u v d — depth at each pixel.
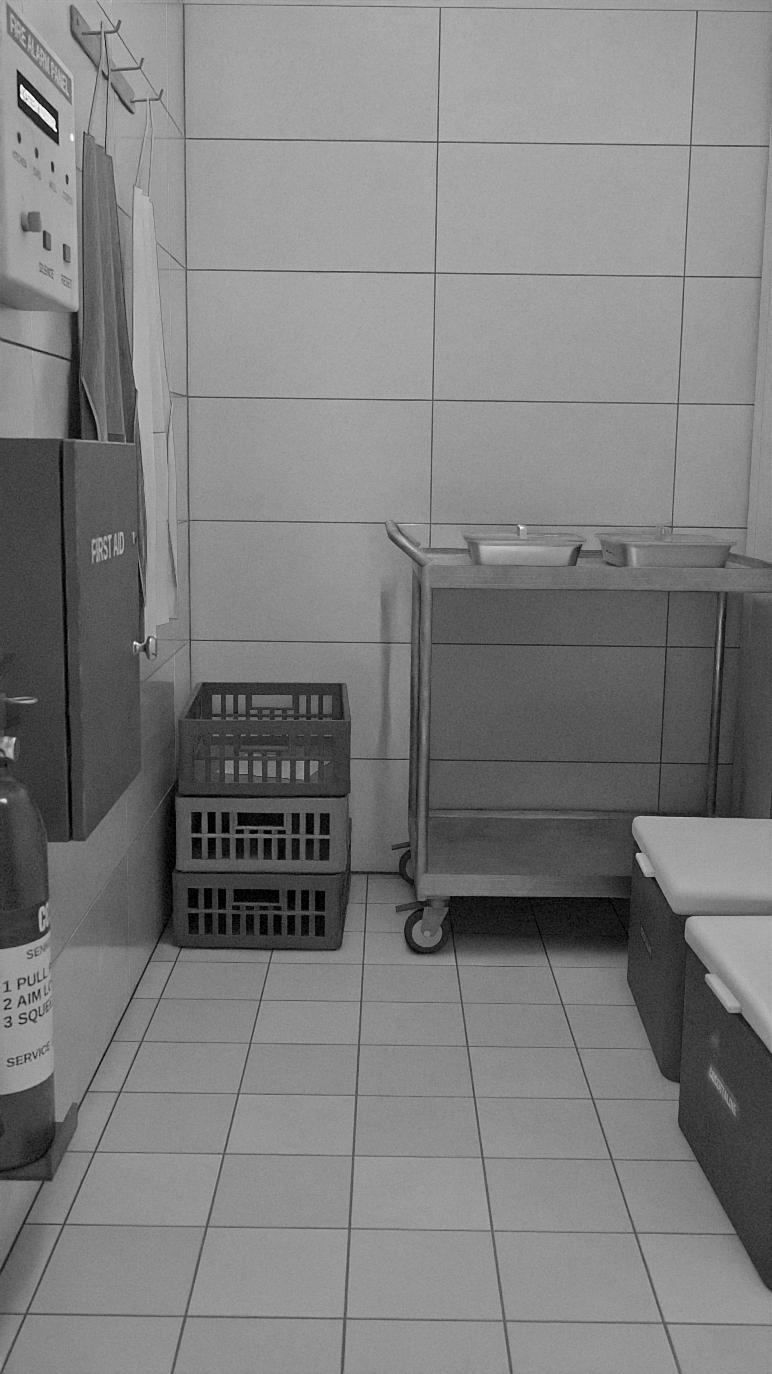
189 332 3.268
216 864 2.911
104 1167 2.037
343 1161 2.064
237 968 2.837
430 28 3.152
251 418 3.302
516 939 3.032
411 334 3.268
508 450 3.312
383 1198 1.962
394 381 3.286
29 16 1.824
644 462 3.316
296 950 2.946
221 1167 2.046
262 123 3.188
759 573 2.777
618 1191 1.989
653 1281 1.772
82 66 2.137
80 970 2.216
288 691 3.349
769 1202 1.745
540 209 3.218
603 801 3.458
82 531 1.517
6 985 1.403
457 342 3.270
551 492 3.329
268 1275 1.773
